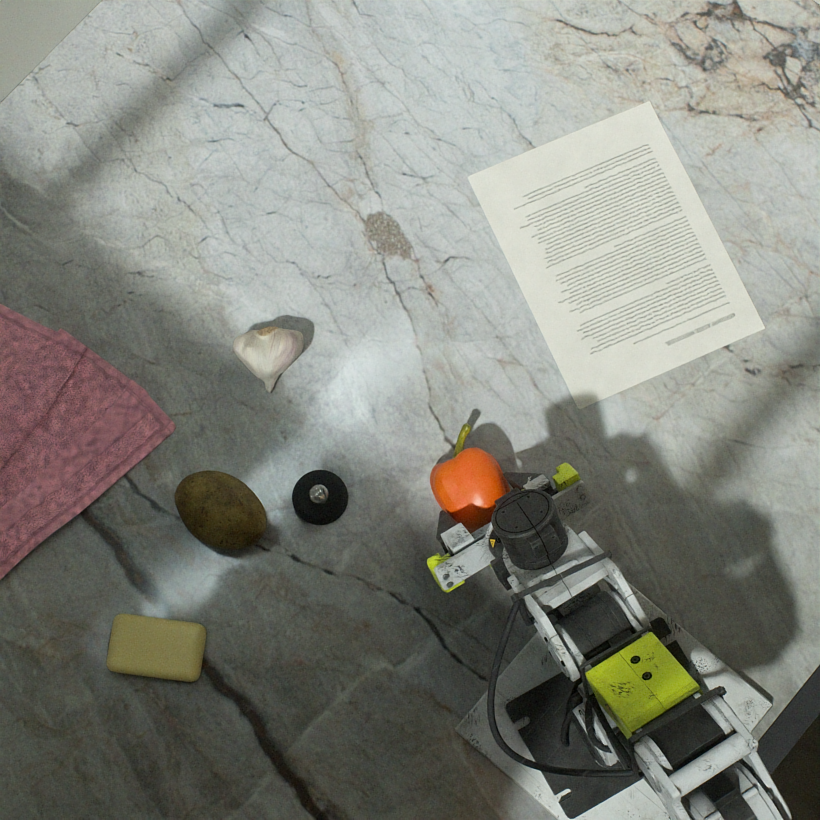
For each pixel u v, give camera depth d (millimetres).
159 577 1561
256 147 1659
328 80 1676
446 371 1607
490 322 1618
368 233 1639
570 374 1606
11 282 1626
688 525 1573
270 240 1637
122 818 1510
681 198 1648
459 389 1603
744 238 1639
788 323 1619
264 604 1555
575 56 1683
